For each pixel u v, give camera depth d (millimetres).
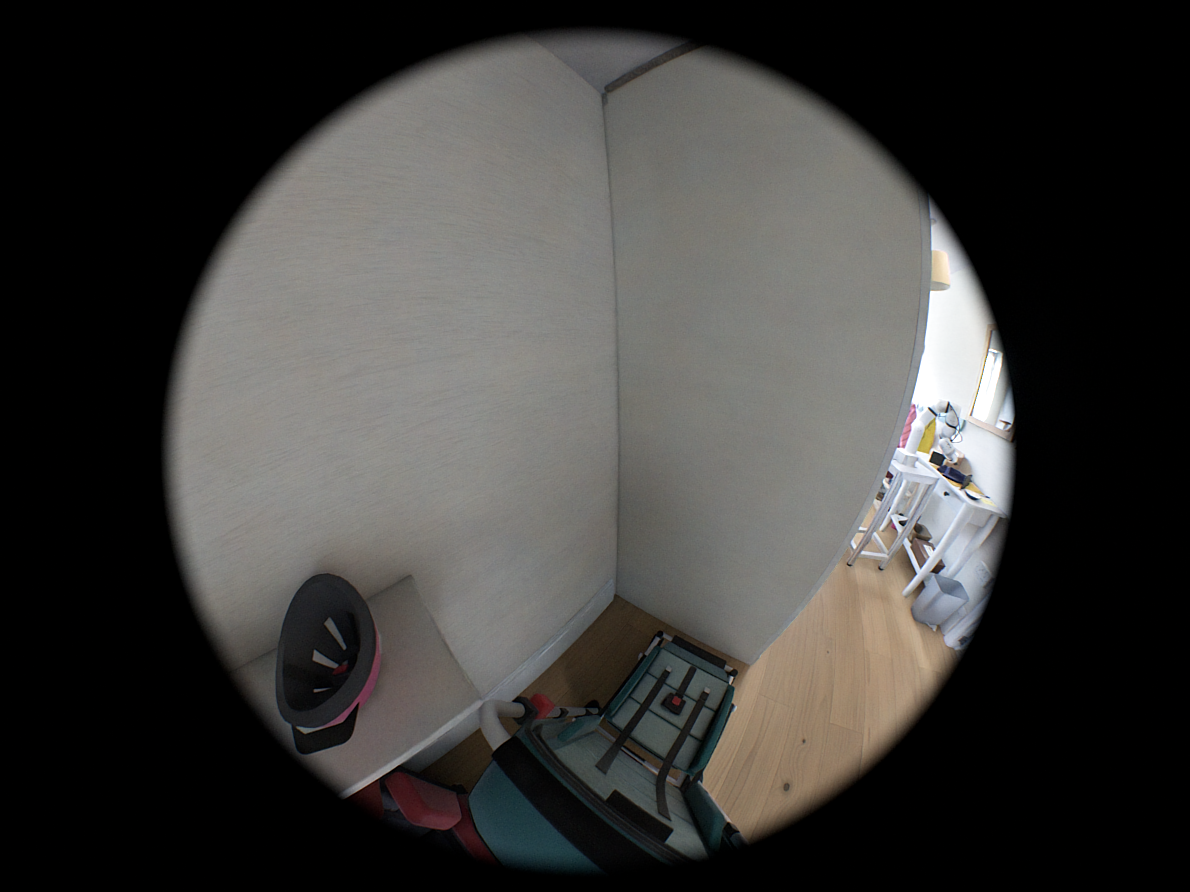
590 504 886
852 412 395
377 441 337
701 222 457
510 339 492
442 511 460
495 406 508
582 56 224
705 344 594
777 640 885
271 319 164
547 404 621
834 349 383
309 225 154
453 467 463
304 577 249
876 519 969
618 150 466
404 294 306
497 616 641
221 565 134
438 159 237
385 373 323
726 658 877
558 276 534
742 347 532
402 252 276
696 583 893
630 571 1158
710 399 641
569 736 272
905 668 444
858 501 426
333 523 292
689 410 696
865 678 523
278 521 216
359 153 147
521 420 571
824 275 336
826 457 467
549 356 586
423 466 413
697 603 923
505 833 89
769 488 598
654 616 1162
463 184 292
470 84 177
